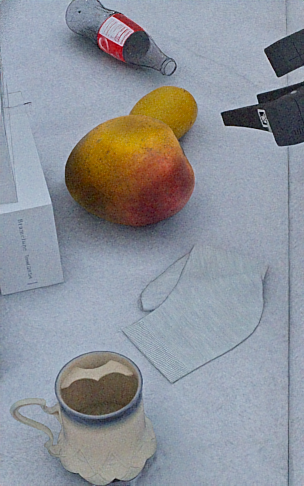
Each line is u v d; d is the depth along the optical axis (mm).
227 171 1188
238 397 932
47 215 993
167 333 995
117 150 1050
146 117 1087
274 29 1433
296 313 997
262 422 908
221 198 1151
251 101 1296
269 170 1186
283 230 1104
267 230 1106
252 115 1005
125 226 1123
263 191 1157
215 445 892
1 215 978
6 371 970
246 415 915
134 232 1115
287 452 882
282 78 1334
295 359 953
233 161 1202
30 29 1467
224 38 1420
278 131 927
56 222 1134
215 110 1284
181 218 1129
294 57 890
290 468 864
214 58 1380
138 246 1097
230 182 1173
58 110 1303
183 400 933
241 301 1019
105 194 1059
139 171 1041
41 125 1279
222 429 905
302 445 870
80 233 1118
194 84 1333
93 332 1003
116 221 1090
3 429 917
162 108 1194
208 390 940
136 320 1013
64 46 1424
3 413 931
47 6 1519
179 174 1059
